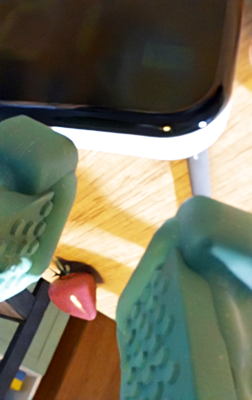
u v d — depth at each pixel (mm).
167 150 85
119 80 87
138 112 80
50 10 104
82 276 321
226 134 165
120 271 317
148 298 66
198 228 59
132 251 283
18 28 106
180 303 52
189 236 60
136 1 93
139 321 64
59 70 95
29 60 100
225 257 56
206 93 78
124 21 92
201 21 84
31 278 79
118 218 257
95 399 1919
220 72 76
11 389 2161
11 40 105
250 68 134
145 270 68
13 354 809
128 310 72
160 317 56
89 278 321
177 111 77
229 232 56
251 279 56
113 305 381
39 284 945
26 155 63
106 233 279
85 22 98
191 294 53
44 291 879
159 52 86
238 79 141
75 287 315
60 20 101
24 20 106
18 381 1952
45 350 1989
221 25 81
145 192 224
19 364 827
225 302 53
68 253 331
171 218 67
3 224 57
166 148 84
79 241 306
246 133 159
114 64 89
